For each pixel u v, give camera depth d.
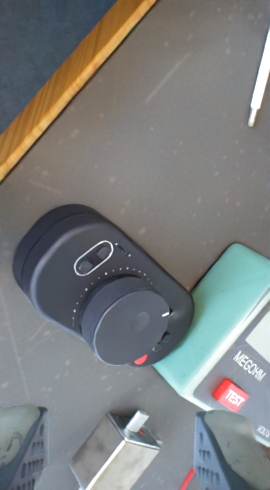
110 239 0.234
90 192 0.253
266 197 0.334
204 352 0.296
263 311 0.295
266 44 0.271
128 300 0.231
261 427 0.366
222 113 0.279
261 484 0.082
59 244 0.220
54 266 0.223
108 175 0.254
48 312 0.233
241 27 0.260
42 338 0.279
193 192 0.294
